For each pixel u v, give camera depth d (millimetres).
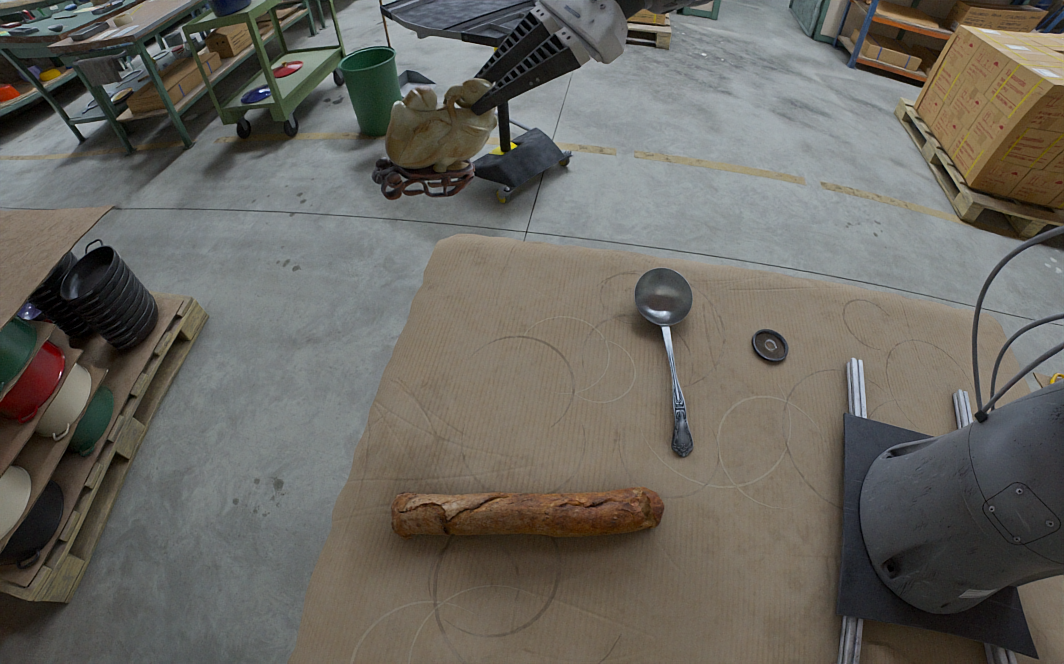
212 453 1437
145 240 2111
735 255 1890
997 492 352
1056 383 354
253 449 1448
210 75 2714
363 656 487
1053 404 342
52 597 1064
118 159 2702
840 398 662
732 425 647
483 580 541
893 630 467
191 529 1284
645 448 633
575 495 565
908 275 1823
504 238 894
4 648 1042
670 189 2141
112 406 1368
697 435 640
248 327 1742
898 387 667
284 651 1096
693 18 3580
